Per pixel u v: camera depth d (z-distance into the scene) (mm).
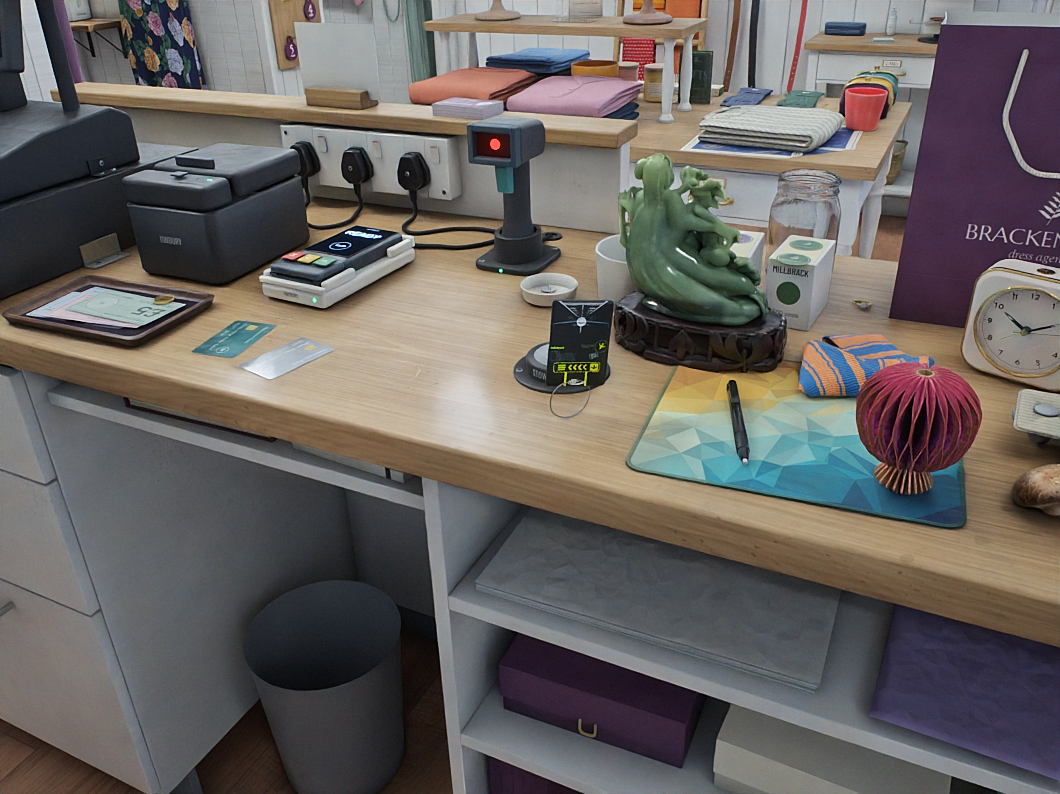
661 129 2437
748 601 864
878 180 2719
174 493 1330
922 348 909
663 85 2467
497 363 907
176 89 1541
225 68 3915
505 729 1000
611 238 1050
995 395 820
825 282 978
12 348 1003
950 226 908
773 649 808
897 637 820
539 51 2958
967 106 854
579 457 749
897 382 644
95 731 1401
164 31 3843
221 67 3922
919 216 916
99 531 1218
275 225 1176
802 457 735
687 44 2558
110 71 4229
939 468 642
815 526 657
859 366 820
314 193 1455
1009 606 599
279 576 1600
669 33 2374
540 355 879
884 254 3741
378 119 1305
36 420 1100
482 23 2601
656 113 2623
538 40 4602
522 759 966
